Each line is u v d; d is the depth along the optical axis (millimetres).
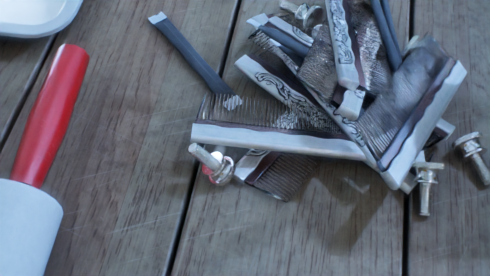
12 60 441
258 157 377
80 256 350
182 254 348
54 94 372
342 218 357
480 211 357
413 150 333
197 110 409
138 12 466
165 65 433
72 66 389
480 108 400
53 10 466
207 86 421
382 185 369
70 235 358
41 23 459
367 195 366
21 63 439
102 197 372
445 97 380
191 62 426
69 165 387
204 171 365
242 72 408
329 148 365
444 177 371
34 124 359
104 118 408
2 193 316
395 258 342
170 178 379
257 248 348
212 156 361
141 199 371
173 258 359
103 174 382
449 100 382
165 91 419
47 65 438
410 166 326
